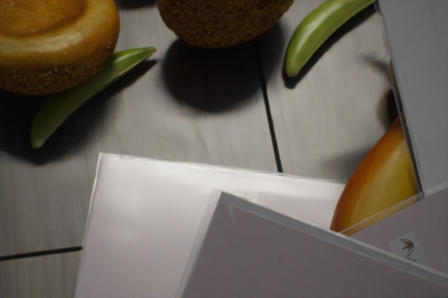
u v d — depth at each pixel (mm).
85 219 490
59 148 507
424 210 437
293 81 530
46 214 490
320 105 524
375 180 448
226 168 505
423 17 464
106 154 506
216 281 432
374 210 443
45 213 491
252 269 430
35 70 476
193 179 501
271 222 429
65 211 492
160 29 542
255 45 543
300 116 521
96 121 515
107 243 484
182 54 535
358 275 424
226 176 502
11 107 517
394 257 422
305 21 534
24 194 495
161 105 520
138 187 498
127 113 518
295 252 428
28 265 478
